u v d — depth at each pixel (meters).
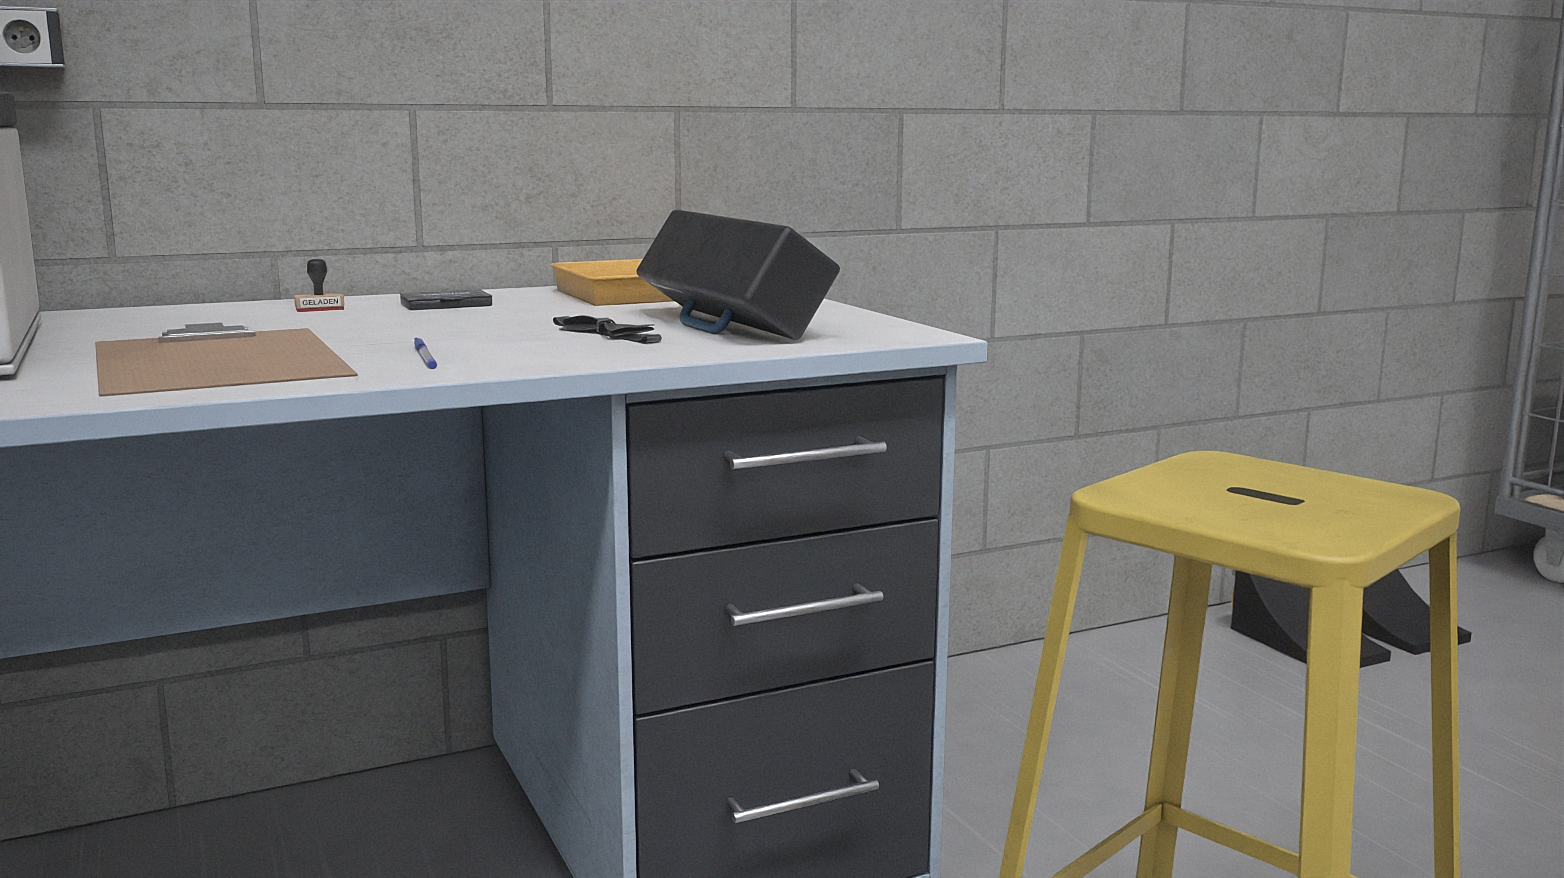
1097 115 2.380
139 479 1.741
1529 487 2.865
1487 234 2.885
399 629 2.022
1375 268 2.760
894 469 1.525
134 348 1.420
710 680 1.477
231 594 1.821
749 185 2.119
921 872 1.667
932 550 1.572
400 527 1.903
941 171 2.265
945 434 1.545
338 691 2.001
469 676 2.086
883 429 1.507
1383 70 2.655
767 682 1.510
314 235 1.853
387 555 1.903
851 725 1.573
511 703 1.928
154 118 1.738
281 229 1.833
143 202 1.753
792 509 1.477
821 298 1.482
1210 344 2.607
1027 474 2.479
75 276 1.737
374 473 1.871
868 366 1.447
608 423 1.374
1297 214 2.635
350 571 1.885
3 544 1.688
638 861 1.489
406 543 1.912
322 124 1.828
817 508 1.491
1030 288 2.395
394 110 1.864
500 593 1.925
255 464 1.800
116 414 1.136
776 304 1.454
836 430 1.481
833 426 1.478
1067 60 2.328
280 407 1.192
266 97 1.790
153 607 1.781
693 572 1.440
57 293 1.732
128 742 1.886
